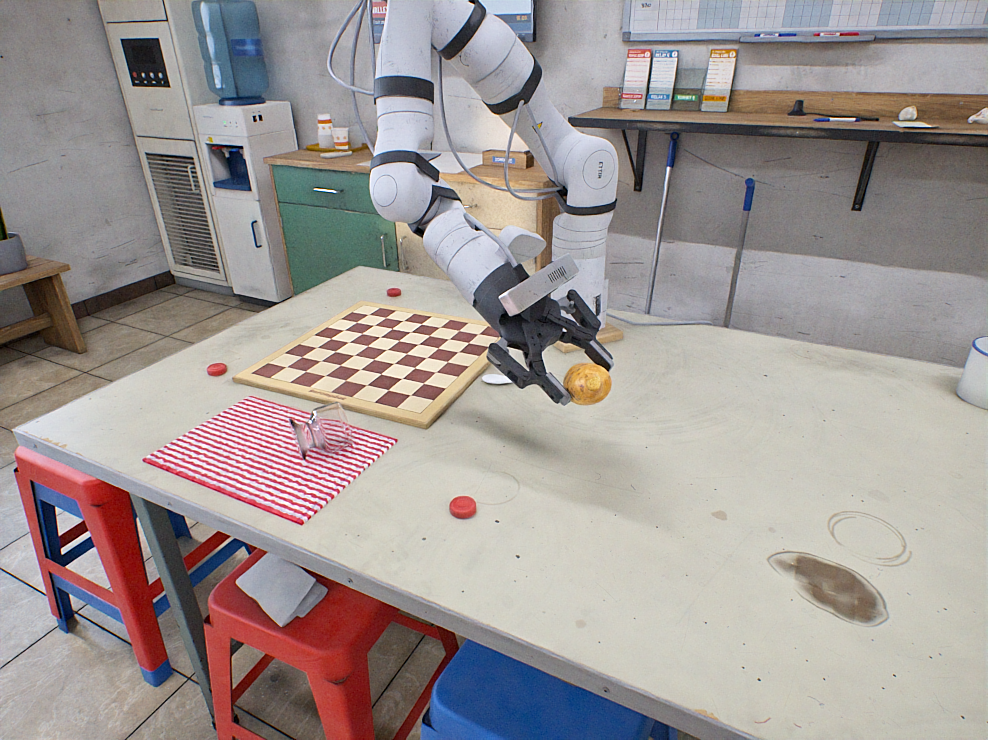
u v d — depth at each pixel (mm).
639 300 2661
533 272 2344
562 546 684
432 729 856
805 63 2046
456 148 2748
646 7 2170
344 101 2906
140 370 1063
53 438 885
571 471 801
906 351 2275
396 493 767
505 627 592
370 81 2800
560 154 1003
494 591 630
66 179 2994
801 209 2233
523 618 601
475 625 597
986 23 1798
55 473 1221
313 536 704
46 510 1392
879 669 548
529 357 717
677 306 2596
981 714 510
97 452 853
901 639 574
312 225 2745
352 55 841
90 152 3065
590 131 2453
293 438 869
